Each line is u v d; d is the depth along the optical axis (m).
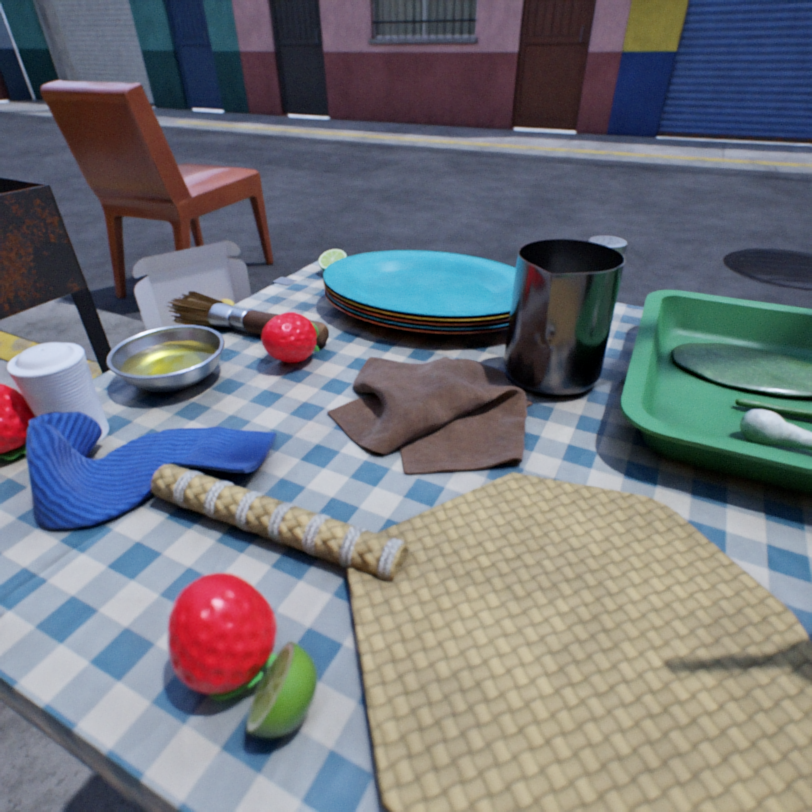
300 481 0.389
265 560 0.330
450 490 0.380
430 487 0.382
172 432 0.430
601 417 0.452
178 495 0.350
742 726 0.244
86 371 0.406
